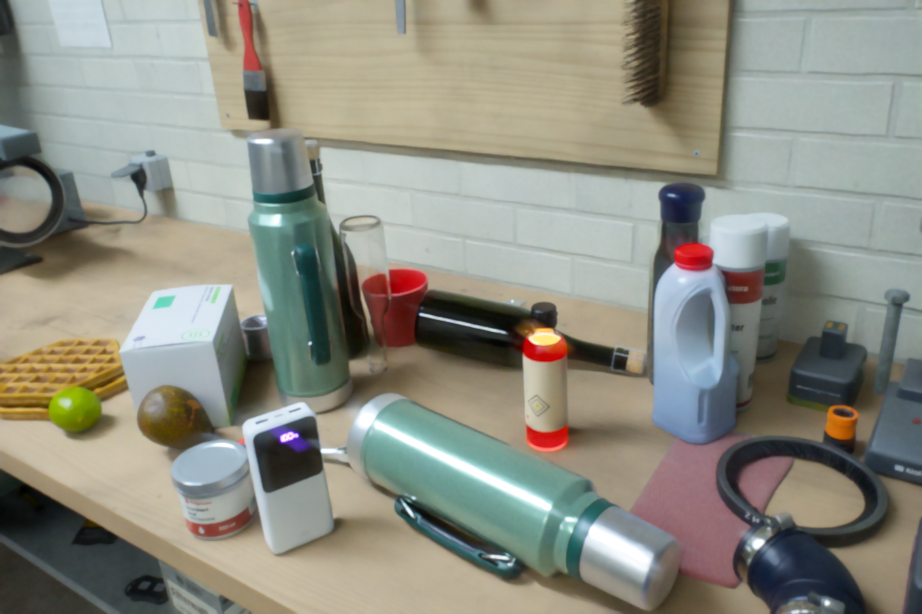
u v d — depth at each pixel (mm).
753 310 932
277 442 753
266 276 966
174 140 1795
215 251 1668
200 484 793
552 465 751
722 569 740
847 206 1035
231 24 1524
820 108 1009
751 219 922
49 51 1944
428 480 783
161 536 838
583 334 1206
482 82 1255
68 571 1835
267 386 1120
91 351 1194
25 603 2005
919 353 1053
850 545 761
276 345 1008
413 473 796
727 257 908
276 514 778
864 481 832
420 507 818
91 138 1984
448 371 1127
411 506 838
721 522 799
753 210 1107
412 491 803
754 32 1019
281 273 955
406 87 1343
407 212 1476
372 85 1384
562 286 1339
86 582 1798
